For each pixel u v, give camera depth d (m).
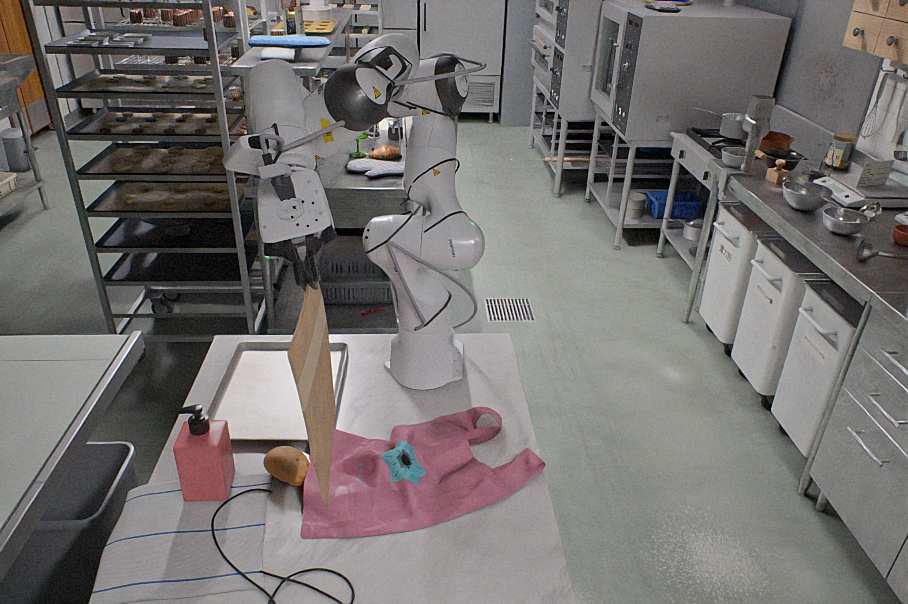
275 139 0.939
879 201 2.607
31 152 4.369
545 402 2.894
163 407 2.794
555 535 1.190
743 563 2.193
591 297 3.711
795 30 3.657
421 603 1.065
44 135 6.010
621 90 3.949
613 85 4.108
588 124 5.347
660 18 3.578
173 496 1.242
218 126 2.750
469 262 1.407
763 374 2.787
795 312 2.616
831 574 2.165
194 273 2.975
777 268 2.659
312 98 1.061
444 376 1.554
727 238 3.078
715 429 2.771
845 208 2.436
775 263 2.673
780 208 2.599
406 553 1.147
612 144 4.677
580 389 2.981
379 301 3.176
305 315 0.929
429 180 1.415
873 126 3.046
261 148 0.932
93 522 1.517
